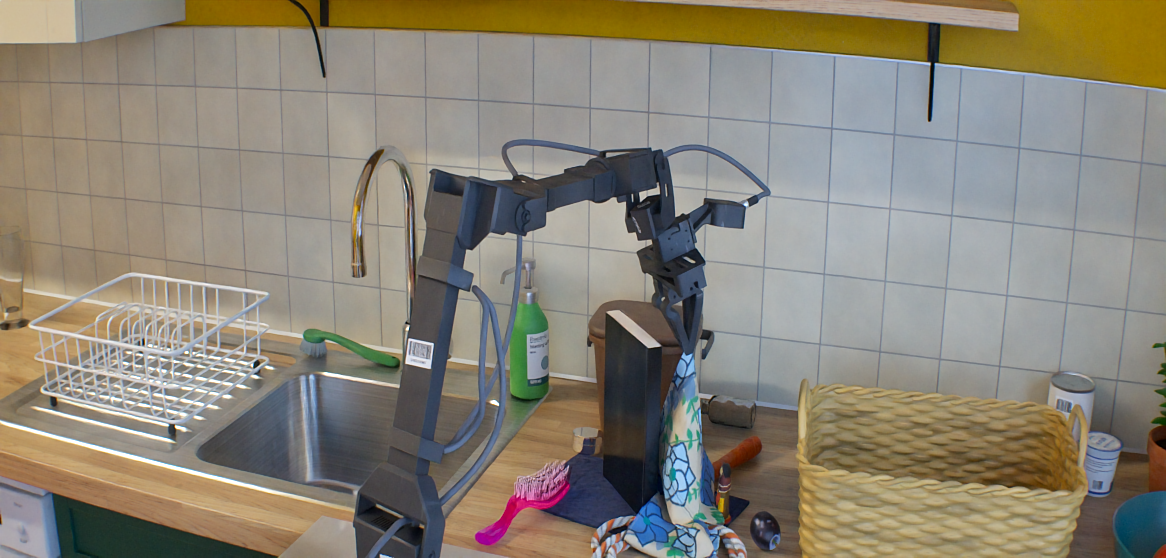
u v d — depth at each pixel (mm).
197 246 2228
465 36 1952
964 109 1718
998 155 1716
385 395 1998
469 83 1969
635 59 1868
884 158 1776
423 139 2019
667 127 1877
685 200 1895
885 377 1852
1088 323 1724
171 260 2257
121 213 2275
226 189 2176
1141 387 1716
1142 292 1685
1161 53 1606
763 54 1801
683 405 1517
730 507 1602
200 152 2177
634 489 1583
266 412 1939
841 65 1765
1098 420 1751
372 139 2051
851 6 1556
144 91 2191
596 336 1753
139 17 1997
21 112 2312
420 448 1150
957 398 1601
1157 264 1668
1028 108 1685
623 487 1619
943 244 1775
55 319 2259
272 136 2117
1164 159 1630
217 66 2123
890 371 1847
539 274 2006
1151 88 1614
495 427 1175
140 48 2172
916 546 1398
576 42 1893
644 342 1523
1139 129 1634
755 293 1892
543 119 1941
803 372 1895
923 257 1790
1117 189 1665
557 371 2037
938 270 1786
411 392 1165
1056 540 1348
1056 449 1543
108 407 1817
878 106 1761
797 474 1702
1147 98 1620
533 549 1505
